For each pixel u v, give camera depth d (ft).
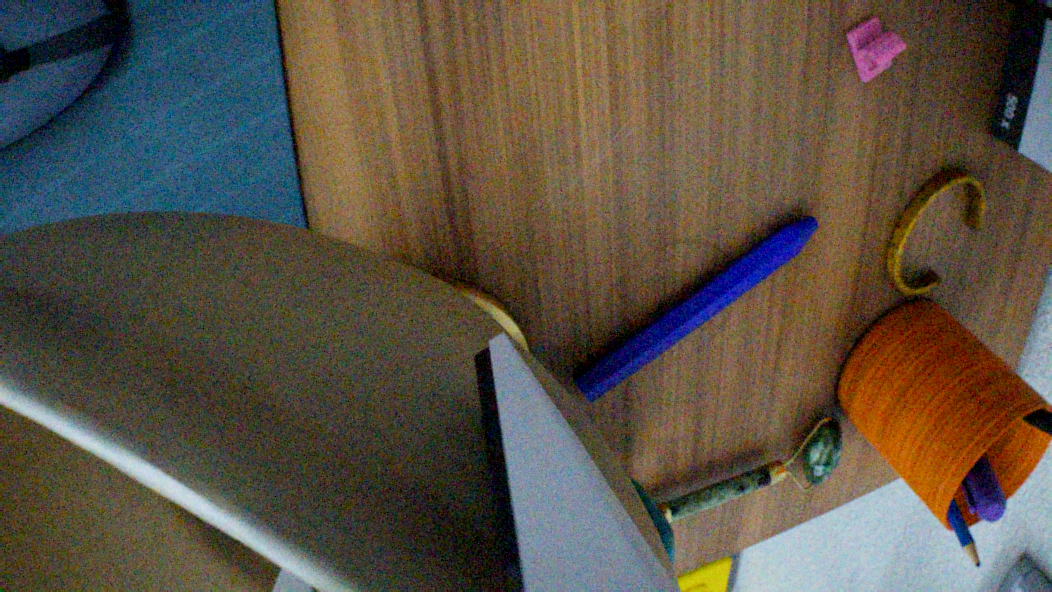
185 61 0.679
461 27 0.766
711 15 0.847
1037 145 1.013
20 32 0.531
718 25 0.857
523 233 0.928
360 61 0.751
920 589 2.227
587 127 0.878
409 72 0.775
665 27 0.838
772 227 1.054
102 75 0.639
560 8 0.788
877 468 1.525
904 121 1.031
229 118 0.726
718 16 0.850
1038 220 1.283
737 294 1.045
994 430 1.012
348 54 0.743
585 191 0.925
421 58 0.771
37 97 0.574
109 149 0.696
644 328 1.063
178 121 0.708
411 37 0.755
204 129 0.723
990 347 1.448
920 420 1.115
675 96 0.892
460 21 0.762
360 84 0.765
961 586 2.015
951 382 1.098
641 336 1.050
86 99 0.660
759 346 1.177
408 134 0.813
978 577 1.931
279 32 0.706
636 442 1.201
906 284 1.210
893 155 1.059
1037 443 1.139
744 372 1.198
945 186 1.097
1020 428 1.176
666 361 1.125
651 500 1.021
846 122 0.997
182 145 0.723
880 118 1.013
